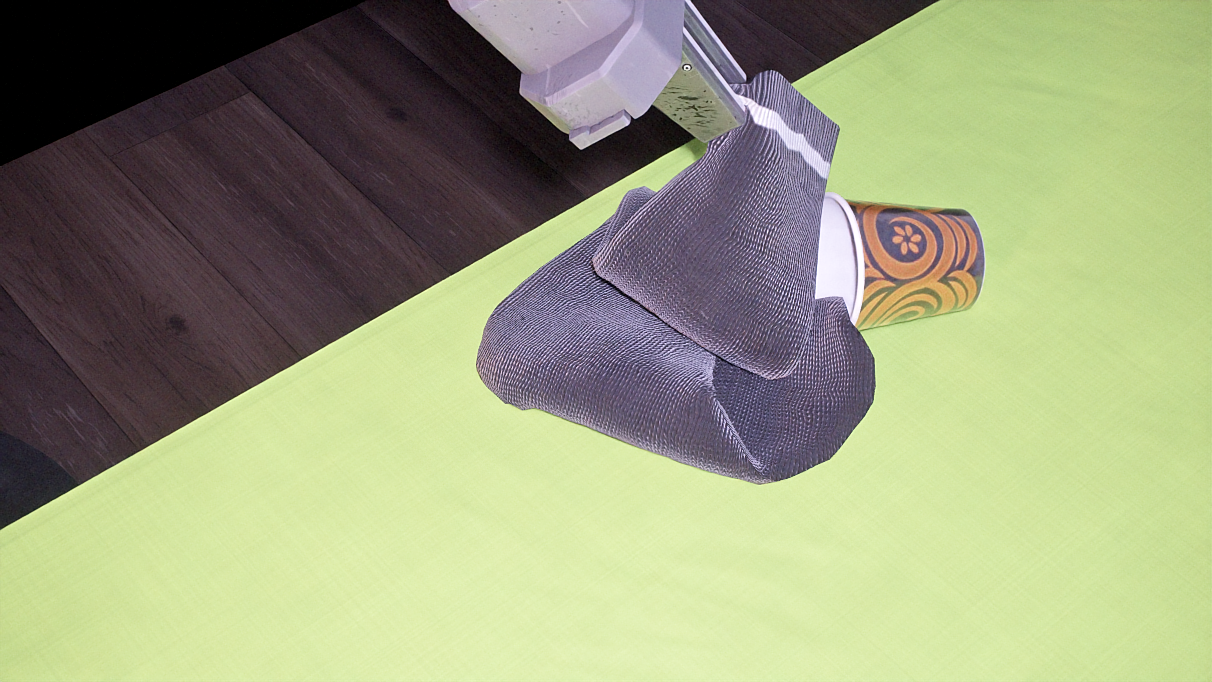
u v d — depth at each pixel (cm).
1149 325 76.7
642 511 69.5
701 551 68.2
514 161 193.2
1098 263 79.3
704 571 67.6
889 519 69.4
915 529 69.1
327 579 67.2
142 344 174.1
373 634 65.5
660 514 69.4
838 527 69.1
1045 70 88.7
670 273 70.5
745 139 67.8
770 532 68.9
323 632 65.5
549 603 66.5
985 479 70.8
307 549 68.1
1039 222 81.1
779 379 73.2
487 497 69.9
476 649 65.1
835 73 88.4
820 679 64.4
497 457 71.3
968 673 64.6
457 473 70.7
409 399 73.4
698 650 65.2
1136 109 86.7
